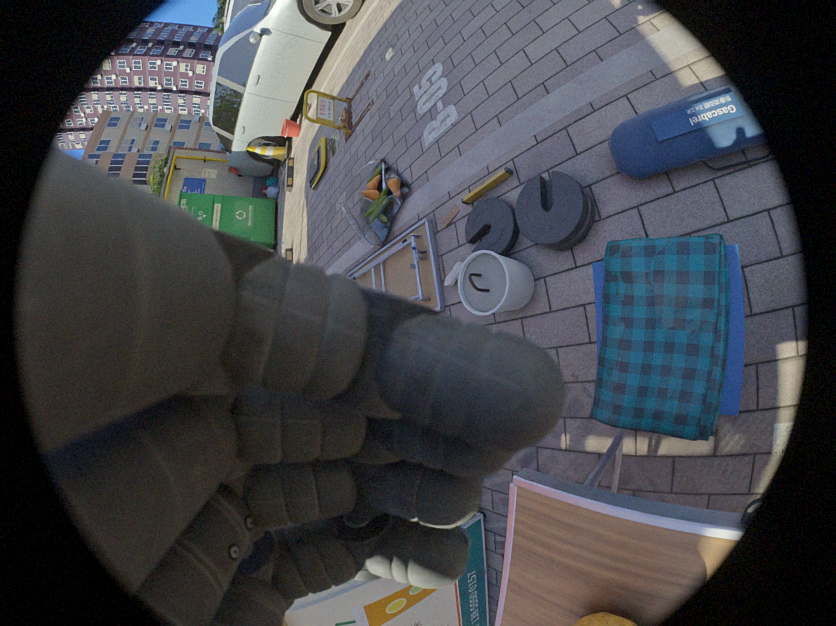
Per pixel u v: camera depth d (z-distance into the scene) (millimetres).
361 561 63
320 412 51
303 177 3131
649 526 185
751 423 346
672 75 411
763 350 339
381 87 1621
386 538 64
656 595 150
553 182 699
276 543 58
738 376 238
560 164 756
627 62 501
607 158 633
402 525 69
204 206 3693
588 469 703
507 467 953
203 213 3675
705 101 323
